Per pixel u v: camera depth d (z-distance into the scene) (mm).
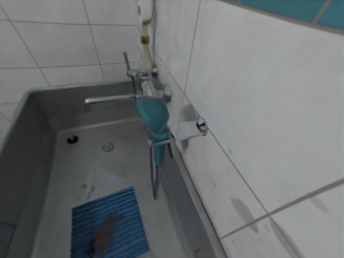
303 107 147
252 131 211
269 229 216
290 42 148
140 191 841
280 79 162
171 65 449
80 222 722
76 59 850
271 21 161
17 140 670
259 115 195
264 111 187
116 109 1112
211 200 369
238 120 232
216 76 262
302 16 137
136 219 734
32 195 696
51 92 880
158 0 449
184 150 482
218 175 317
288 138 166
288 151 169
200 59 299
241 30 197
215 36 245
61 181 845
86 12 730
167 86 499
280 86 163
